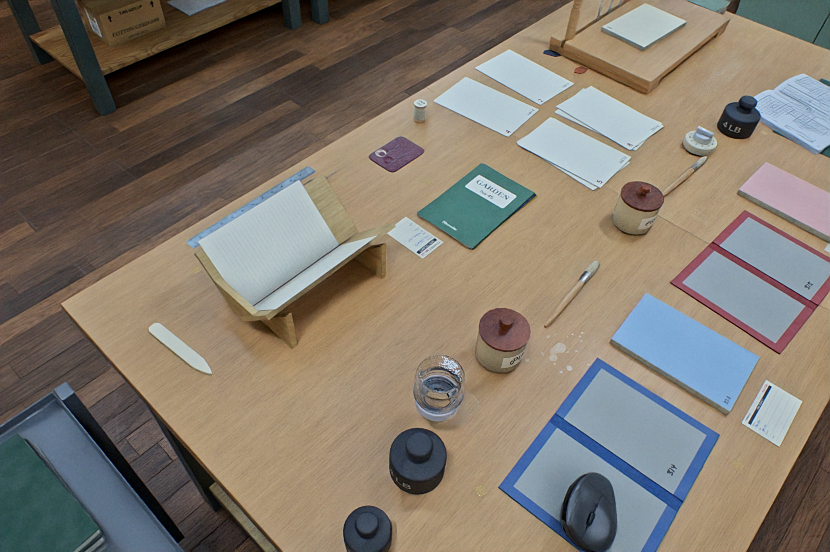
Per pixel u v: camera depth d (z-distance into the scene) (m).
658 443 0.948
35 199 2.511
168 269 1.136
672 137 1.450
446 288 1.132
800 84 1.581
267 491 0.881
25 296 2.198
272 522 0.854
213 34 3.376
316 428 0.946
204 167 2.675
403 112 1.472
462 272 1.158
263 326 1.063
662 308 1.105
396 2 3.685
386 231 1.068
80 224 2.432
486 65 1.614
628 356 1.052
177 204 2.525
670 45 1.641
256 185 2.615
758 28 1.800
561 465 0.920
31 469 0.893
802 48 1.736
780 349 1.069
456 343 1.056
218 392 0.979
